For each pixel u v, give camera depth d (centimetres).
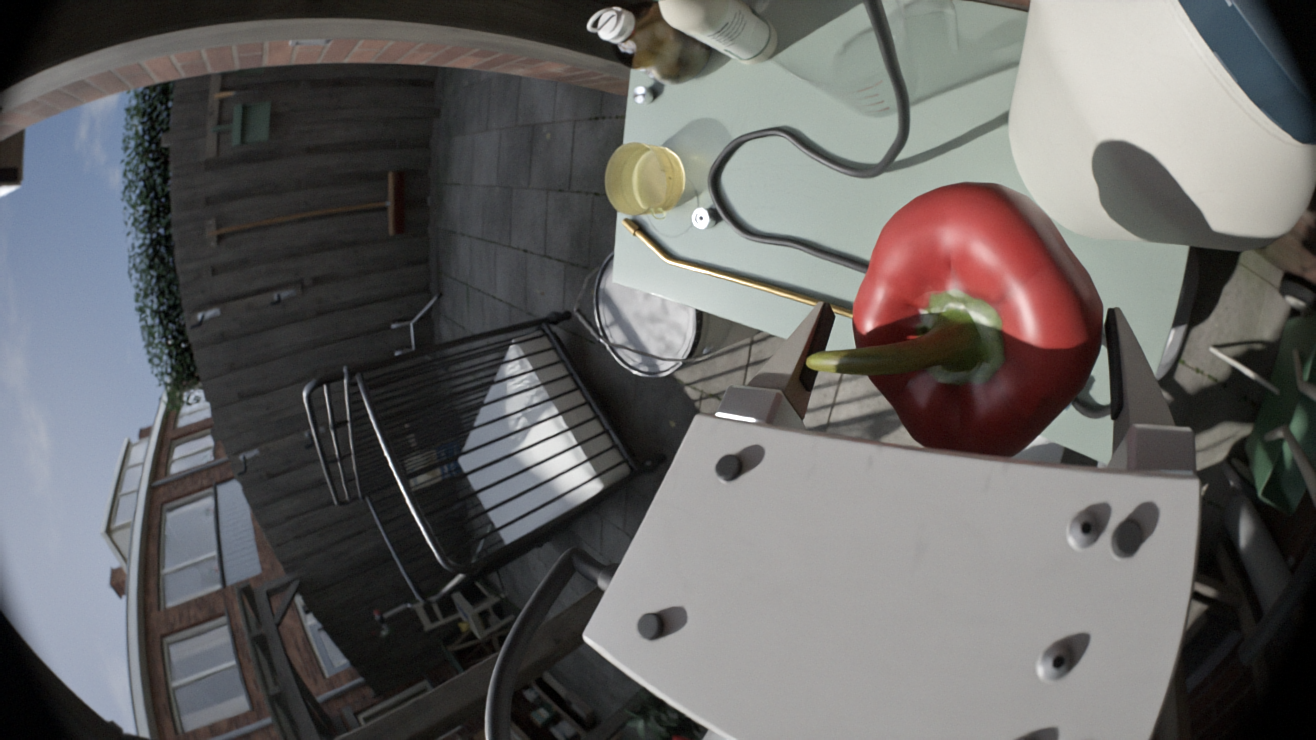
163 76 29.3
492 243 218.9
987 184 8.4
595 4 47.8
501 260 216.1
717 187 51.3
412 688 341.3
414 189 243.3
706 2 30.8
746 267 51.6
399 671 330.3
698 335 97.7
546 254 189.8
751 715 5.6
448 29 36.7
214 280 155.3
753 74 43.8
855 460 7.6
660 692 6.8
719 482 9.2
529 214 191.9
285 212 180.9
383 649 310.1
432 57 71.6
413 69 207.9
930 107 32.7
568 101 159.2
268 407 201.3
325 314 221.9
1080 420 28.8
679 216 56.1
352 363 248.2
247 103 136.4
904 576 5.8
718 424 10.2
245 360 185.0
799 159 43.7
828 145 41.1
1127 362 5.8
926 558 5.7
